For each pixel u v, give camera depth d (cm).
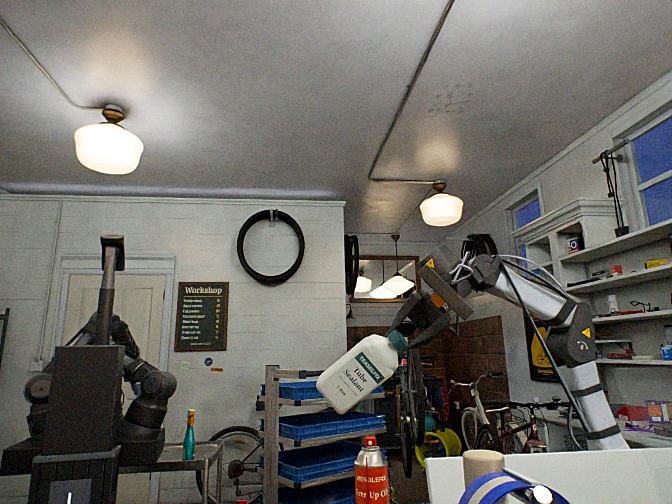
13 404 382.1
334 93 287.8
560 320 91.7
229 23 225.4
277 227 445.7
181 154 371.4
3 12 215.8
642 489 36.1
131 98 289.5
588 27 232.5
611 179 321.4
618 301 312.0
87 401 138.9
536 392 400.1
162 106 299.4
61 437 134.8
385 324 636.9
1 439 374.8
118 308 410.6
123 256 170.8
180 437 390.3
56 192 452.1
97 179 420.7
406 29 231.7
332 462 217.9
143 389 163.8
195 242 433.0
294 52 248.0
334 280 439.1
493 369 484.8
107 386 141.3
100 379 141.2
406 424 348.1
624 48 249.3
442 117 319.6
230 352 412.0
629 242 282.3
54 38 233.9
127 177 417.2
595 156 338.4
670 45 247.4
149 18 221.2
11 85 273.6
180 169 401.3
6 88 276.6
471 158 388.6
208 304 419.1
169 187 443.8
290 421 250.5
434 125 330.7
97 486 133.1
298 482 205.6
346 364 87.1
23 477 370.0
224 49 244.6
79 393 138.8
